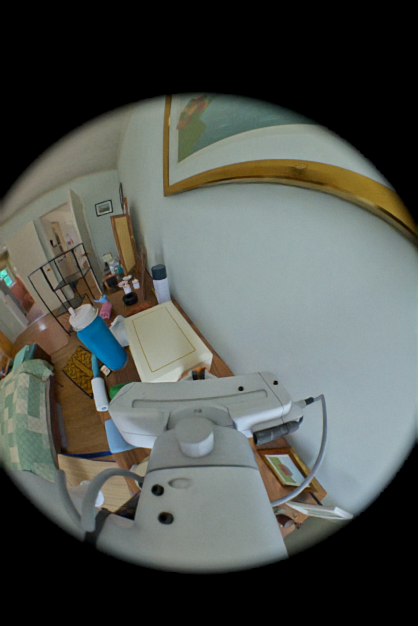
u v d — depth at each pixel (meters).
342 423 0.114
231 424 0.103
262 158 0.059
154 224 0.499
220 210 0.186
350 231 0.054
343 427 0.111
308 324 0.152
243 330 0.296
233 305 0.292
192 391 0.137
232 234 0.198
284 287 0.166
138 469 0.113
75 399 0.933
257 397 0.117
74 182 0.619
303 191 0.068
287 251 0.135
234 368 0.408
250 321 0.264
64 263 2.211
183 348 0.326
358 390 0.091
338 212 0.052
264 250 0.164
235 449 0.054
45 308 1.715
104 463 0.270
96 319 0.272
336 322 0.112
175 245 0.411
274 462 0.209
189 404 0.099
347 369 0.108
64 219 1.889
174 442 0.059
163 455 0.052
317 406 0.165
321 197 0.056
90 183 0.840
